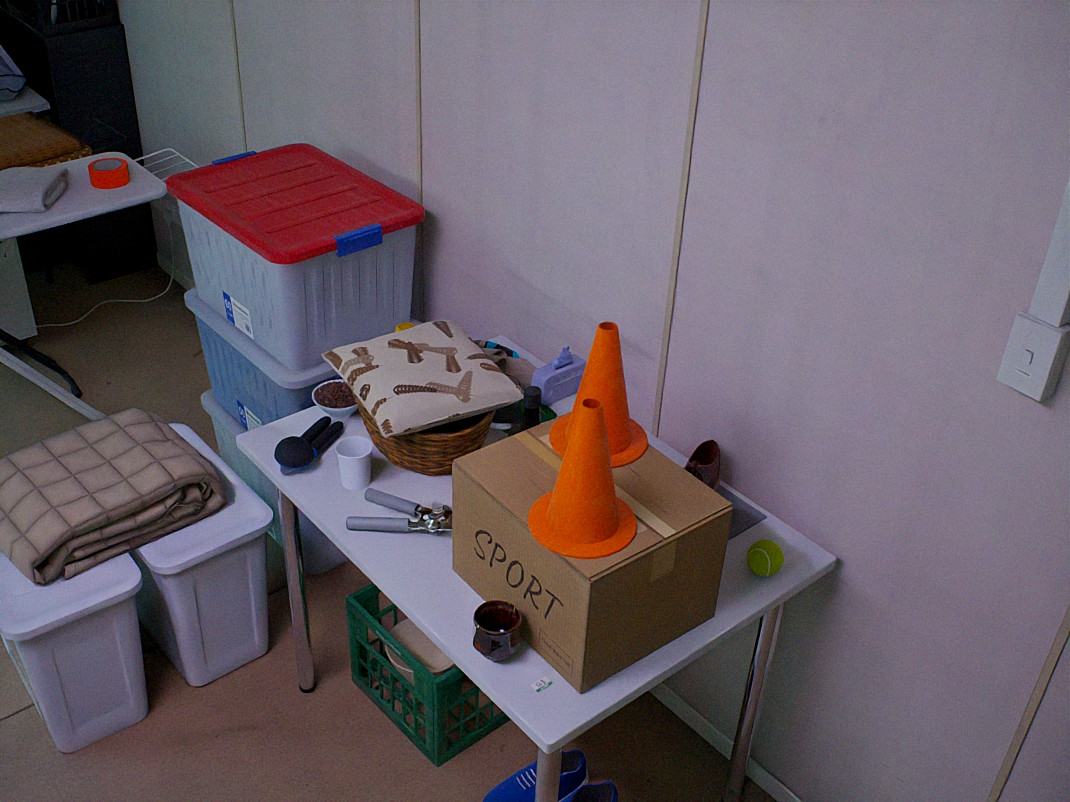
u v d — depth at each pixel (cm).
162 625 272.6
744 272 208.6
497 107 249.2
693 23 198.0
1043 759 191.8
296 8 302.3
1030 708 189.7
